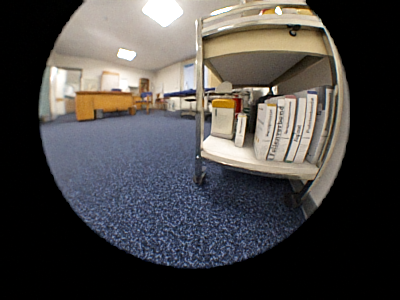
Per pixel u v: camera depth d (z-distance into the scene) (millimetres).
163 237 79
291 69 222
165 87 4320
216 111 366
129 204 151
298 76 228
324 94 70
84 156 265
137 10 831
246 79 482
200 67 230
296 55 126
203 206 191
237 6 131
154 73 4883
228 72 404
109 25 883
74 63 1127
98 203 95
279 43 117
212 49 224
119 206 128
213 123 380
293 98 128
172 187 273
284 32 99
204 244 68
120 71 3034
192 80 3449
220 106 352
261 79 429
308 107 102
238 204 179
